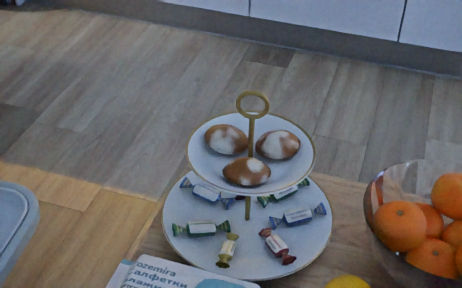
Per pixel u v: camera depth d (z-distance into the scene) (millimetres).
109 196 1939
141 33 2717
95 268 1721
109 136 2166
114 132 2183
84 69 2489
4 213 845
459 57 2434
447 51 2434
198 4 2588
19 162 2052
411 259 727
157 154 2097
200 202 842
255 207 838
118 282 726
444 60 2461
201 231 782
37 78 2433
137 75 2463
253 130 724
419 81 2469
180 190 846
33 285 1672
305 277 770
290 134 761
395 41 2476
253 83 2436
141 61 2543
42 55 2563
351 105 2335
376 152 2127
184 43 2660
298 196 850
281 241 771
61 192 1948
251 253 775
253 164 707
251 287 691
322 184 900
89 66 2506
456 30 2314
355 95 2386
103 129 2195
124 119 2242
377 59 2549
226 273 737
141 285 687
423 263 717
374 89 2420
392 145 2158
